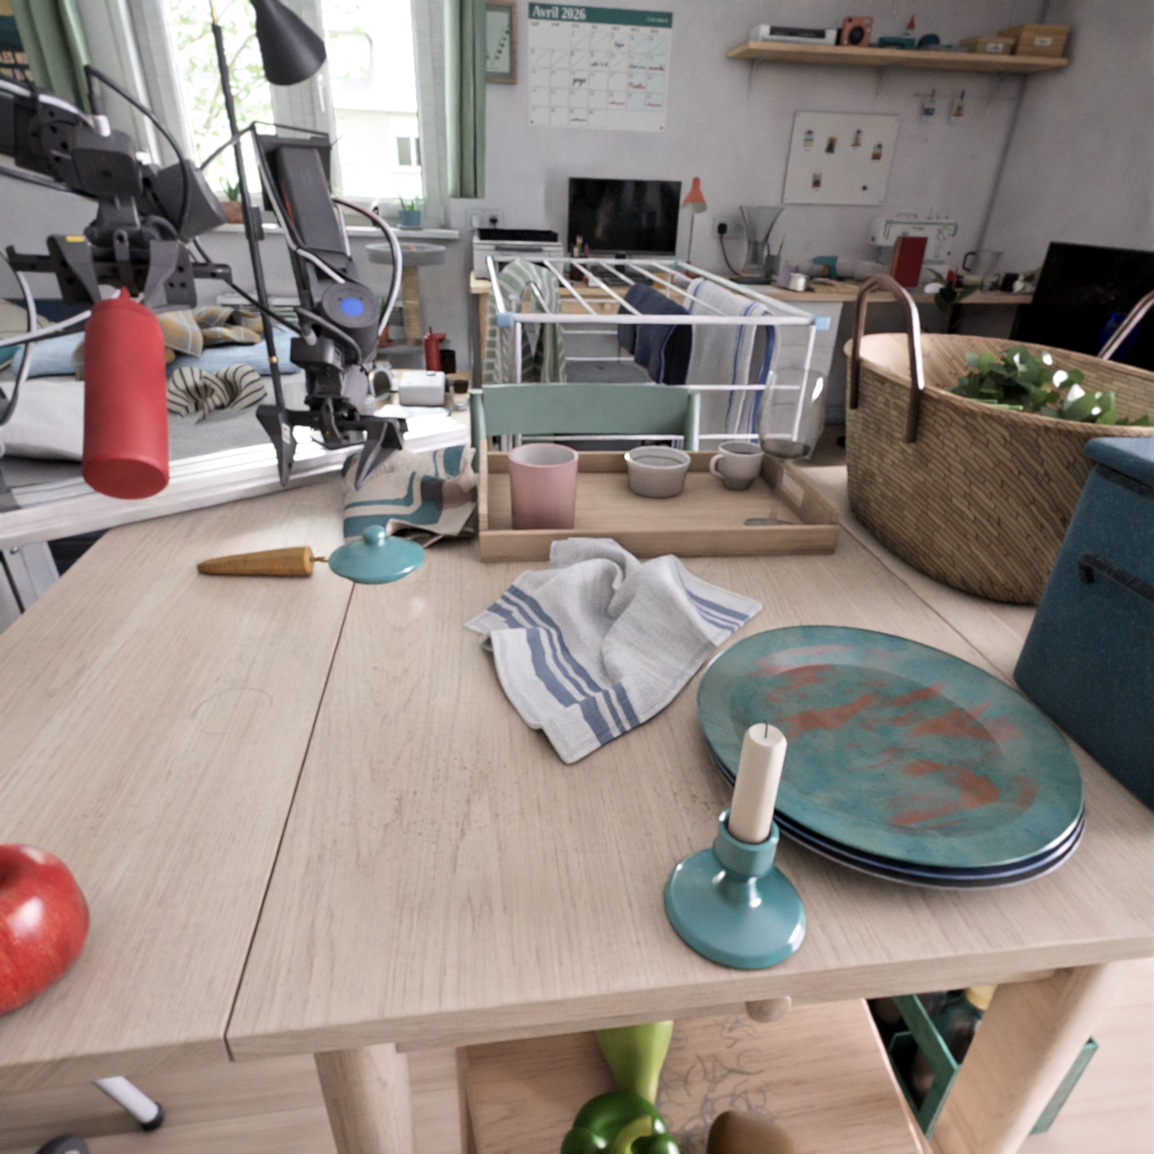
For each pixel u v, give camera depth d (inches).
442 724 22.96
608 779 21.08
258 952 16.12
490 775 21.07
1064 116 124.33
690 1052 25.42
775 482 40.71
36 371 102.09
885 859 17.49
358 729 22.63
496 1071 24.68
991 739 21.73
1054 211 126.88
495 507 37.66
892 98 131.25
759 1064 25.16
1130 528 20.91
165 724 22.54
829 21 124.56
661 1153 20.10
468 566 32.35
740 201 135.76
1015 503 27.95
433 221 134.33
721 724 21.26
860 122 131.99
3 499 32.07
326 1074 17.88
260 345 111.86
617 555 28.63
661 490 39.17
